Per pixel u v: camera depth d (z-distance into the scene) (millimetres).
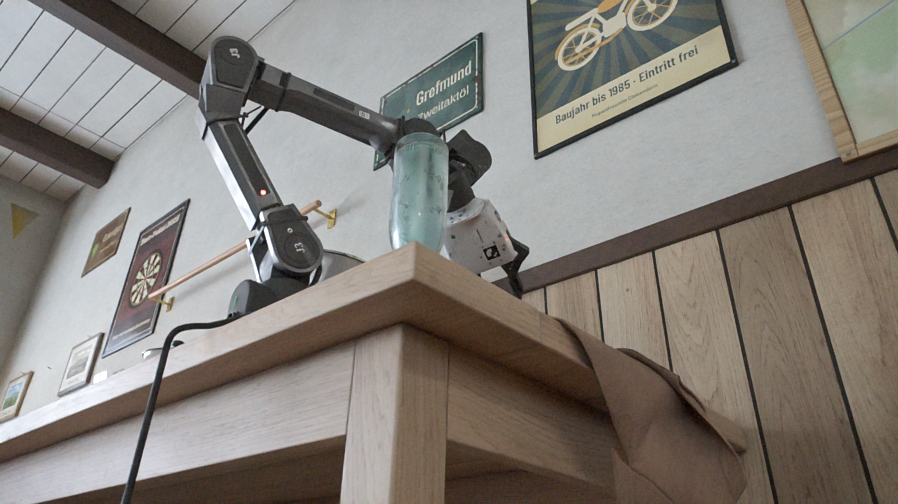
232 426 660
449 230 986
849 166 957
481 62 1709
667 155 1195
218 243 2405
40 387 3148
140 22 2966
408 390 522
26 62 3240
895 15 996
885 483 785
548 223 1328
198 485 1260
